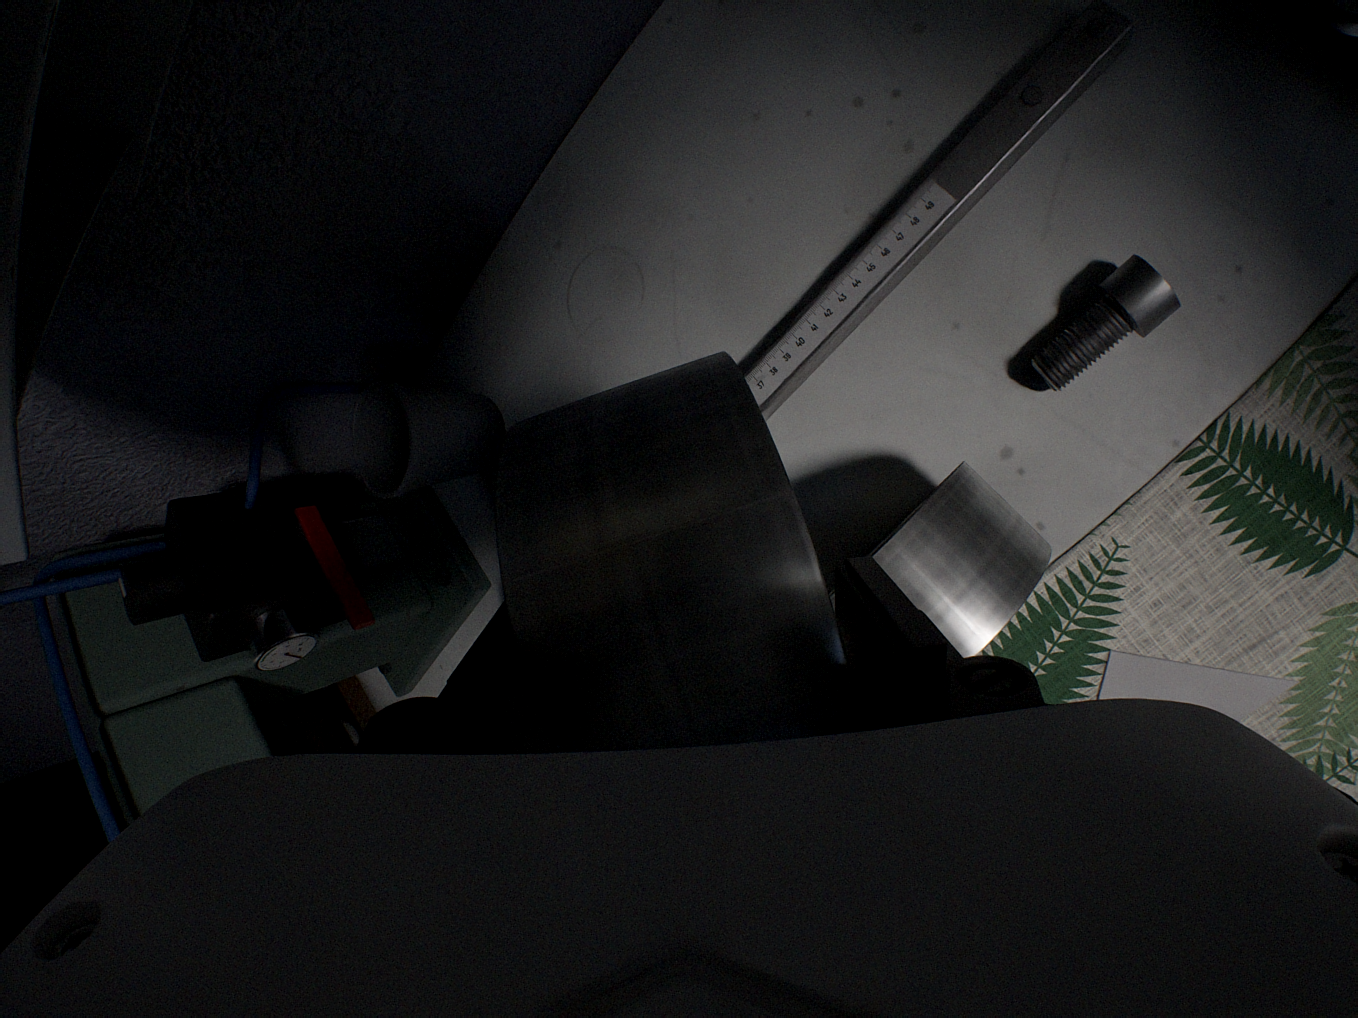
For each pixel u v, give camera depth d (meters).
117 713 0.251
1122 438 0.232
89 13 0.135
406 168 0.318
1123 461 0.233
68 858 1.702
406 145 0.305
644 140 0.335
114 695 0.253
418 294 0.409
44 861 1.619
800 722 0.089
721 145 0.310
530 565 0.093
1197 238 0.202
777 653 0.086
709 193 0.318
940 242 0.261
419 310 0.423
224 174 0.243
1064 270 0.235
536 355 0.399
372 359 0.428
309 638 0.326
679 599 0.088
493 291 0.413
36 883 2.641
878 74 0.261
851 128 0.273
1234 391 0.204
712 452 0.096
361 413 0.375
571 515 0.095
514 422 0.417
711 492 0.092
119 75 0.161
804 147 0.287
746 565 0.088
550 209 0.378
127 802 0.229
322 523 0.348
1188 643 0.223
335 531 0.370
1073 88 0.203
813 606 0.086
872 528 0.298
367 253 0.349
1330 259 0.172
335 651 0.396
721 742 0.089
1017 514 0.211
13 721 0.389
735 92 0.301
